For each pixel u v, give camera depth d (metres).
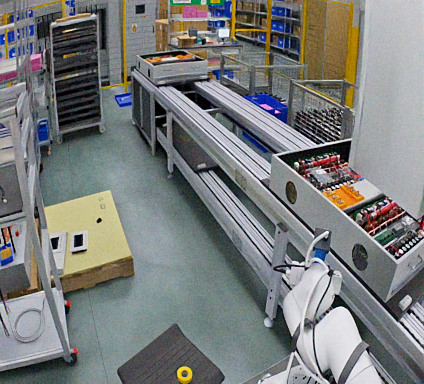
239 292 2.487
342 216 1.511
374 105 0.533
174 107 3.434
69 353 1.770
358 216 1.624
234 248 2.896
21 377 1.704
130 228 3.067
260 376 1.062
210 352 2.055
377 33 0.488
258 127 3.072
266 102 4.848
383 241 1.475
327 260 1.634
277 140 2.830
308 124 4.038
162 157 4.273
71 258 2.447
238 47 6.789
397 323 1.224
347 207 1.598
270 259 2.301
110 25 6.074
